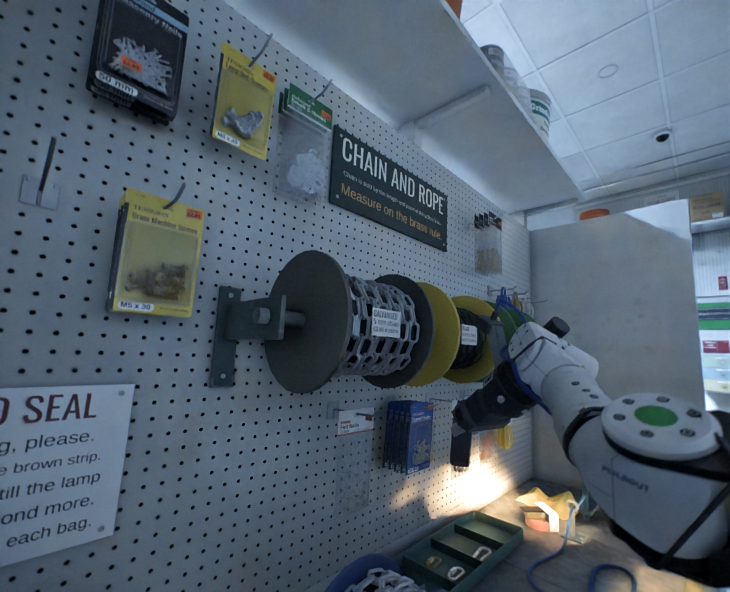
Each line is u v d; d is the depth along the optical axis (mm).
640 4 1880
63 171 490
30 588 443
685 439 261
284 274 633
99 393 498
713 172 3422
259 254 698
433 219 1144
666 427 277
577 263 1635
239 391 650
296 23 812
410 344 651
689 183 3509
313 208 803
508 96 1008
